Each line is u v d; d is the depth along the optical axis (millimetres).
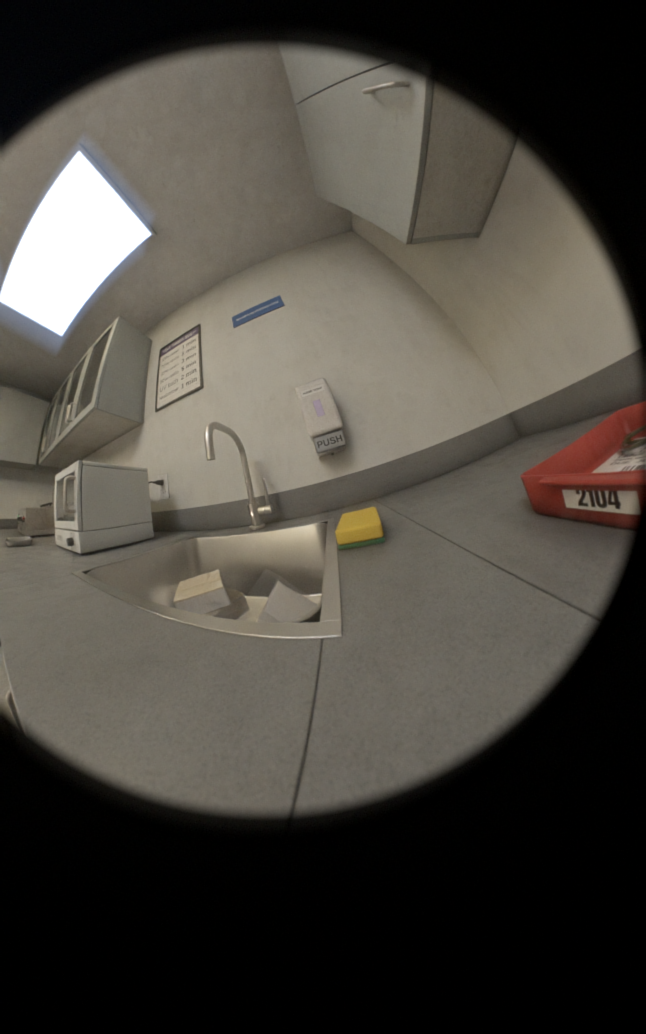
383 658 53
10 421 912
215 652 83
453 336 508
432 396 507
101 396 743
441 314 540
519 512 96
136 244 679
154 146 280
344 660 61
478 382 444
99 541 387
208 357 914
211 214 671
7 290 459
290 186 580
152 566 370
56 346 1031
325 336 707
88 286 765
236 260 980
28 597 98
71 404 810
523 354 269
